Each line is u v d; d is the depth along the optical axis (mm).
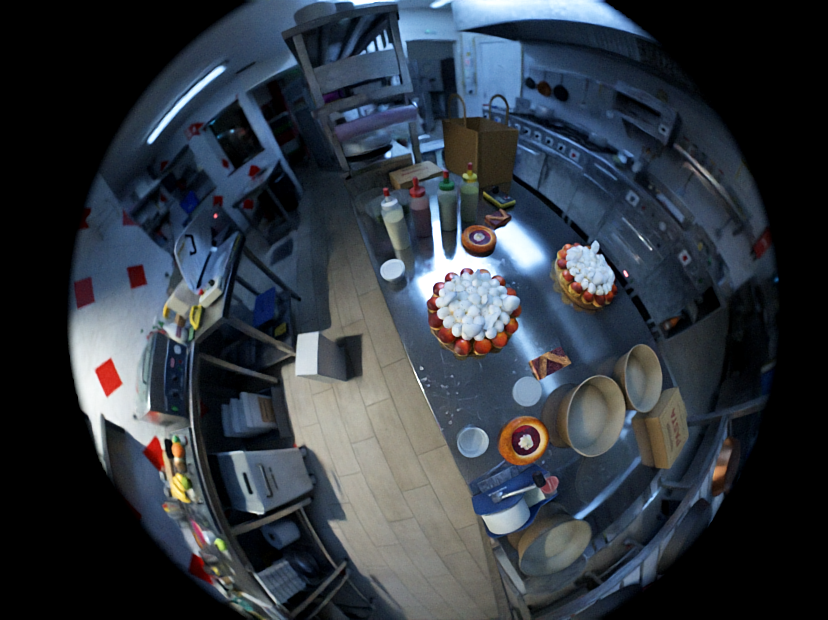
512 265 533
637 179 773
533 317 459
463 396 403
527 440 320
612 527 194
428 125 3295
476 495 299
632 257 1040
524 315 465
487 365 426
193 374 553
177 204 1252
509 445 323
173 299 566
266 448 1098
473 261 553
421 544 732
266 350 1277
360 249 1864
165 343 429
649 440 240
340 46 378
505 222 613
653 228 754
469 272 489
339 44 346
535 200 661
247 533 456
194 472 285
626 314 415
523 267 526
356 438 1133
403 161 746
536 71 1019
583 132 1188
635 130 630
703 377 652
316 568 419
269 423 1039
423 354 455
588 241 1530
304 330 1543
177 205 1256
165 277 758
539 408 365
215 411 981
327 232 2086
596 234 1357
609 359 376
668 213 607
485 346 405
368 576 555
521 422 340
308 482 860
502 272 526
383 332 1451
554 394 372
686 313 758
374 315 1522
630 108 489
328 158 2614
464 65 1748
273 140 1794
